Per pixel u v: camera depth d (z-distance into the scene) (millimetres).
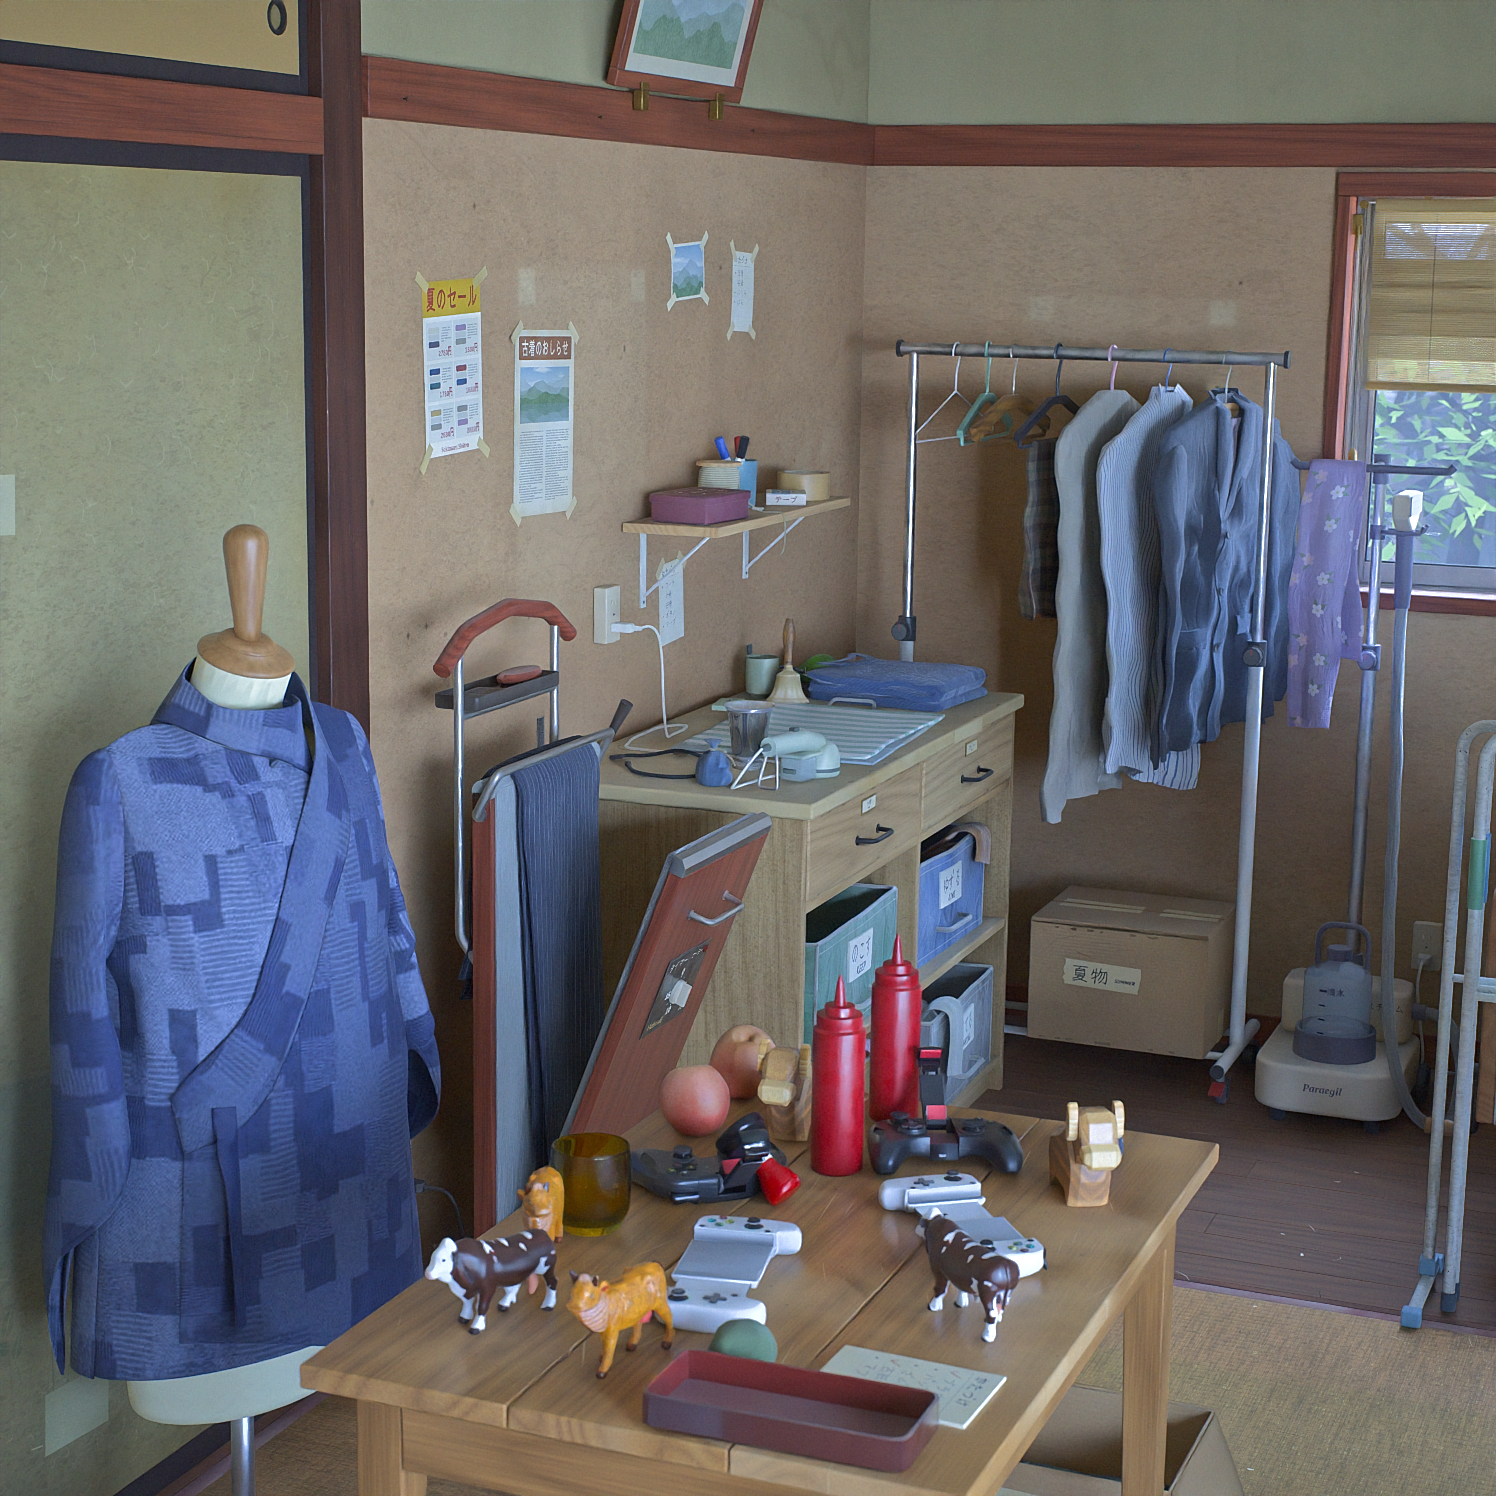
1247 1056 5413
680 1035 4081
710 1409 2121
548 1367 2262
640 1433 2141
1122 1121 2631
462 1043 4200
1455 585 5347
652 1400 2140
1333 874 5447
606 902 4238
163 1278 2927
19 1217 3190
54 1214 2940
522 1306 2389
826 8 5283
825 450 5489
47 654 3147
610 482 4534
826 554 5547
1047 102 5405
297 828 2975
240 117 3386
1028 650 5617
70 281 3128
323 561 3685
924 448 5630
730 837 3864
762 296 5099
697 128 4693
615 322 4499
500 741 4234
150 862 2897
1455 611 5246
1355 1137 5002
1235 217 5299
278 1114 2951
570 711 4464
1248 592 5235
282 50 3504
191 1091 2915
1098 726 5280
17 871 3129
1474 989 4082
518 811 3870
